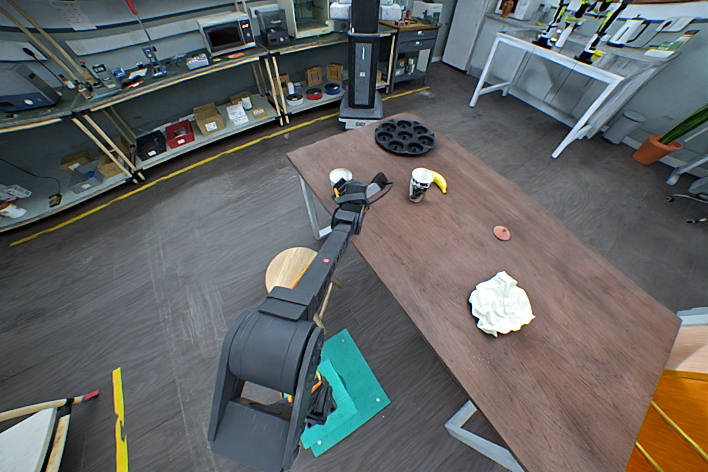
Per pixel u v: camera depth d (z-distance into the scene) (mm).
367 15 1539
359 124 2314
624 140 2568
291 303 235
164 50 1862
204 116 2138
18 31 1386
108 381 1070
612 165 2270
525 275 699
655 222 1785
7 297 1318
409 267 715
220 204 1822
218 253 1560
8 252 1523
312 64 2806
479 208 860
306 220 1734
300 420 182
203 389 1088
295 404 171
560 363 546
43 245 1565
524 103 3038
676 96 2103
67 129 1809
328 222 1726
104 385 1057
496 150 2306
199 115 2101
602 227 1738
